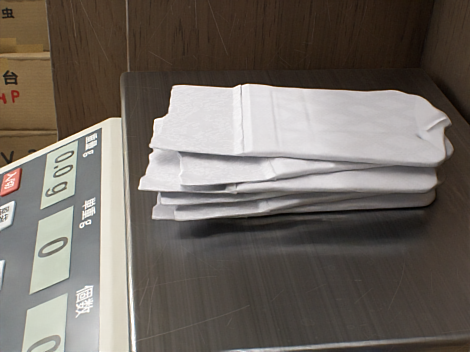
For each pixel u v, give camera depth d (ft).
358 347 1.001
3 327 1.253
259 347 0.986
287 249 1.165
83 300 1.221
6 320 1.265
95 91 1.949
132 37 1.735
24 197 1.572
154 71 1.792
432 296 1.091
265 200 1.221
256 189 1.185
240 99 1.362
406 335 1.020
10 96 5.554
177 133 1.254
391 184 1.218
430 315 1.056
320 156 1.219
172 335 0.995
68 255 1.336
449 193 1.326
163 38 1.748
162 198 1.188
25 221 1.494
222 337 0.997
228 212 1.200
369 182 1.216
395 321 1.042
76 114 1.979
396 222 1.242
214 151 1.216
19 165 1.699
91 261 1.296
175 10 1.714
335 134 1.269
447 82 1.744
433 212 1.273
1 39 5.371
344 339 1.007
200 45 1.772
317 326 1.025
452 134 1.511
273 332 1.010
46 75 5.486
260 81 1.669
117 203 1.420
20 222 1.499
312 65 1.847
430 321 1.046
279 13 1.756
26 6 5.278
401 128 1.307
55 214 1.464
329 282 1.104
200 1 1.710
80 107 1.969
